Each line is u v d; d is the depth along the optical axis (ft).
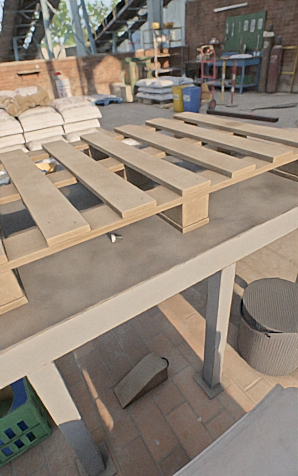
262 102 21.424
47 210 2.319
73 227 2.060
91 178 2.827
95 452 3.079
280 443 1.979
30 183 2.845
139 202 2.308
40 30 41.057
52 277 2.324
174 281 2.419
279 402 2.407
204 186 2.553
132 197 2.395
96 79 27.987
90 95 28.374
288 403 2.321
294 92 23.431
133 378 4.145
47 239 1.957
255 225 2.725
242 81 24.804
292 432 2.020
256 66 25.471
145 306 2.362
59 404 2.346
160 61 30.626
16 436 3.440
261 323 3.701
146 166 2.986
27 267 2.461
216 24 27.434
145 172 2.898
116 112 22.736
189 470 2.191
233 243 2.643
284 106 19.509
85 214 2.346
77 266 2.418
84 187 3.817
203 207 2.688
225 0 25.714
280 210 2.919
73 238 2.065
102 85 28.551
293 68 22.806
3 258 1.847
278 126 15.529
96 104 26.948
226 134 3.746
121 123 19.249
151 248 2.549
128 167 3.376
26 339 1.841
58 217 2.204
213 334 3.409
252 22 24.208
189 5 29.368
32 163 3.375
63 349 2.070
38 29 40.551
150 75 28.641
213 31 28.017
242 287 5.754
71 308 2.025
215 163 2.900
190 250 2.479
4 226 3.099
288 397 2.394
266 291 4.162
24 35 43.658
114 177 2.801
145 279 2.216
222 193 3.345
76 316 1.991
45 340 1.935
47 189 2.683
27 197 2.566
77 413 2.548
